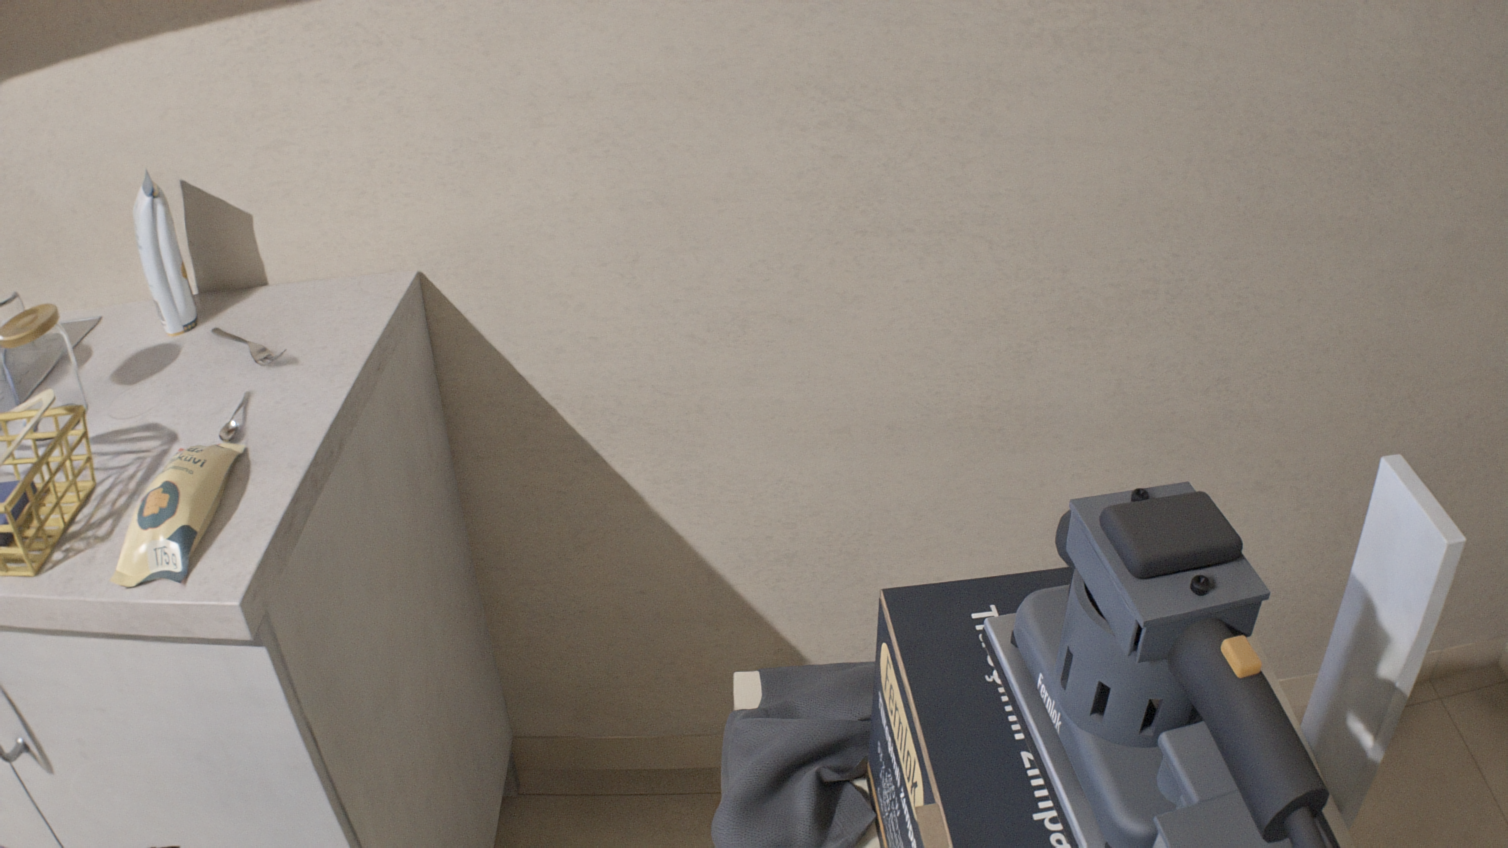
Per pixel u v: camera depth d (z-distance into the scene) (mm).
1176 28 1151
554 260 1313
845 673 763
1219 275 1322
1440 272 1307
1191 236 1294
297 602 890
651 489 1489
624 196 1272
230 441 979
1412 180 1235
